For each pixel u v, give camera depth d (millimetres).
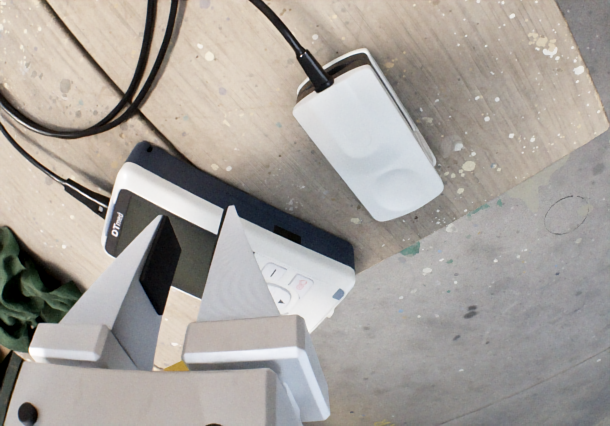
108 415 62
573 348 2020
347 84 152
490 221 1454
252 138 189
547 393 2290
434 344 1822
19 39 140
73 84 159
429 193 186
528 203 1429
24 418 54
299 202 211
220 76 171
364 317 1665
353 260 219
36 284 196
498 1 167
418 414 2224
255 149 193
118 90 169
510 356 1965
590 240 1573
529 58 182
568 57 183
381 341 1768
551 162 214
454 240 1483
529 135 204
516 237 1511
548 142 207
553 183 1395
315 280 199
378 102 159
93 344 81
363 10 164
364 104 157
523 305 1740
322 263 202
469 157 207
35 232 202
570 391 2334
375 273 1532
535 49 180
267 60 170
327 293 204
